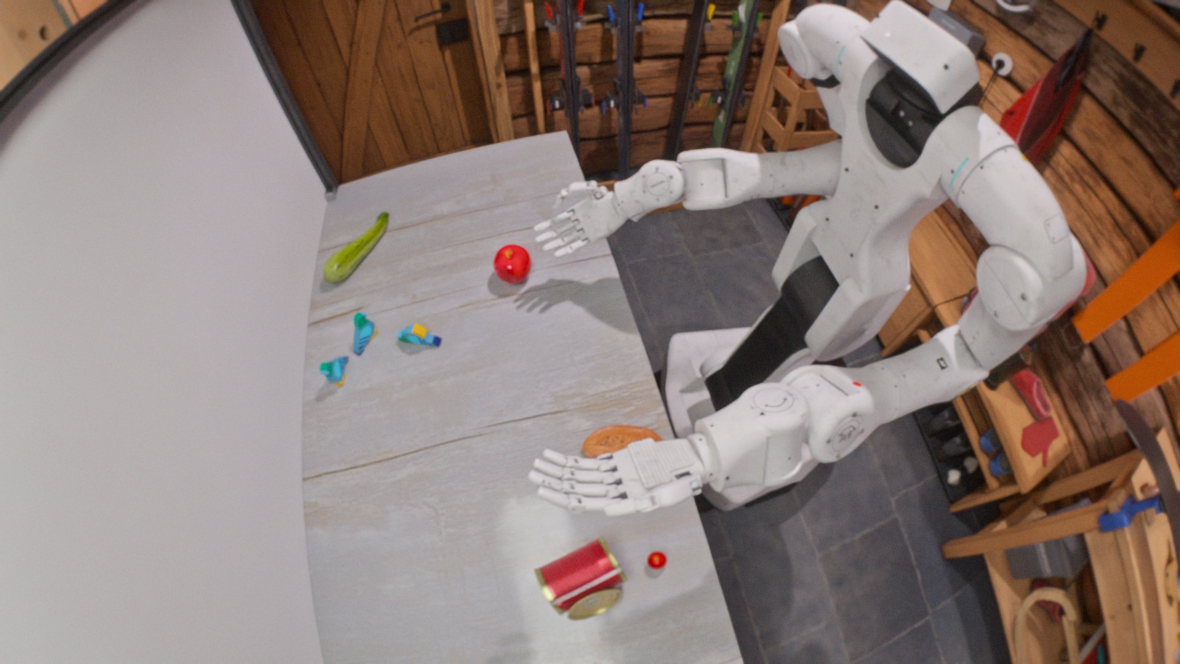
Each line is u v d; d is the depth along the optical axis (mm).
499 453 762
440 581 650
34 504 170
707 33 1629
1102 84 621
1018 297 308
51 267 234
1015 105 961
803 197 1912
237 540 483
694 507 714
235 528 488
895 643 1164
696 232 2068
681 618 623
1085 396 973
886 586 1279
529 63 1569
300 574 609
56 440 219
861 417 432
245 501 534
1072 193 892
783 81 1792
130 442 332
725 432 427
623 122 1701
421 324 890
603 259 964
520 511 713
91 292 298
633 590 648
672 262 1981
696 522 701
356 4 1239
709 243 2036
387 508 708
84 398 271
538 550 681
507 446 768
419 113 1788
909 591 1257
